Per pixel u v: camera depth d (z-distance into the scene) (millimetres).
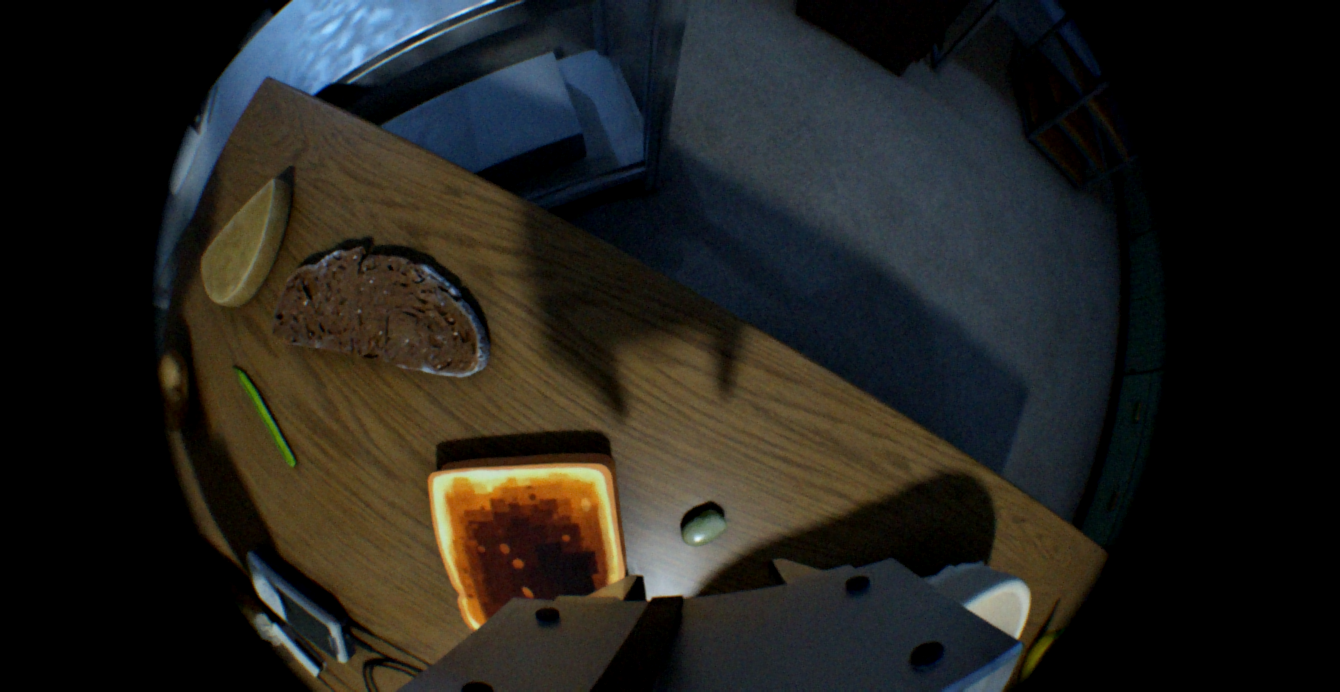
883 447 246
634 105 920
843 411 247
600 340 243
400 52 334
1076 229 1172
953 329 1056
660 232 1029
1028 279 1105
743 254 1036
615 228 1023
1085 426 1067
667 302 248
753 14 1144
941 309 1060
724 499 237
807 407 246
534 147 776
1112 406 1068
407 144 251
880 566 87
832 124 1105
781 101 1102
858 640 56
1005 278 1095
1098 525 788
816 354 1019
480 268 244
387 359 220
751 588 230
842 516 239
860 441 246
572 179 877
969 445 1019
